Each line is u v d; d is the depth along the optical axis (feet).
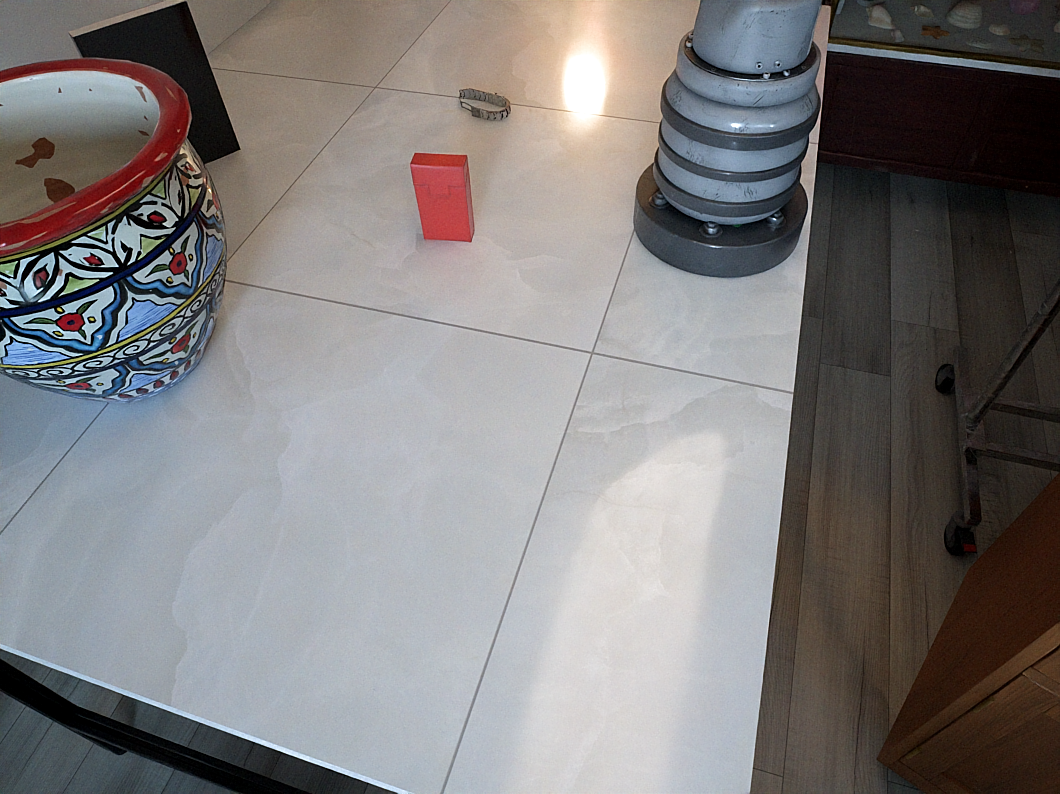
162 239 2.026
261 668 1.916
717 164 2.522
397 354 2.614
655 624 1.953
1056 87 6.187
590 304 2.739
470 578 2.057
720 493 2.201
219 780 3.771
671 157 2.631
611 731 1.786
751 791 4.279
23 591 2.079
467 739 1.787
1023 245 7.256
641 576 2.042
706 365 2.526
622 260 2.890
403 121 3.615
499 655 1.916
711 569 2.047
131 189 1.846
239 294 2.850
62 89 2.301
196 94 3.226
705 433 2.344
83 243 1.866
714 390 2.455
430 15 4.376
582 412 2.417
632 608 1.984
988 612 3.660
